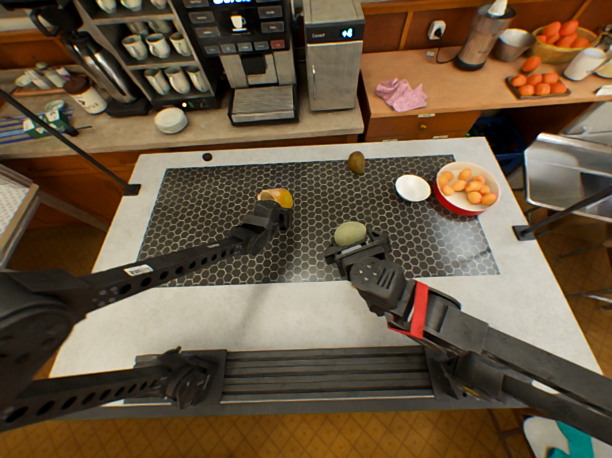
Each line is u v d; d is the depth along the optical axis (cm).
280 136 110.7
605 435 32.4
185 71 113.9
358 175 96.6
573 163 130.8
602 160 124.2
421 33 130.1
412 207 88.8
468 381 45.8
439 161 98.3
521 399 40.2
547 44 120.9
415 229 84.6
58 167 124.4
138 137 111.3
